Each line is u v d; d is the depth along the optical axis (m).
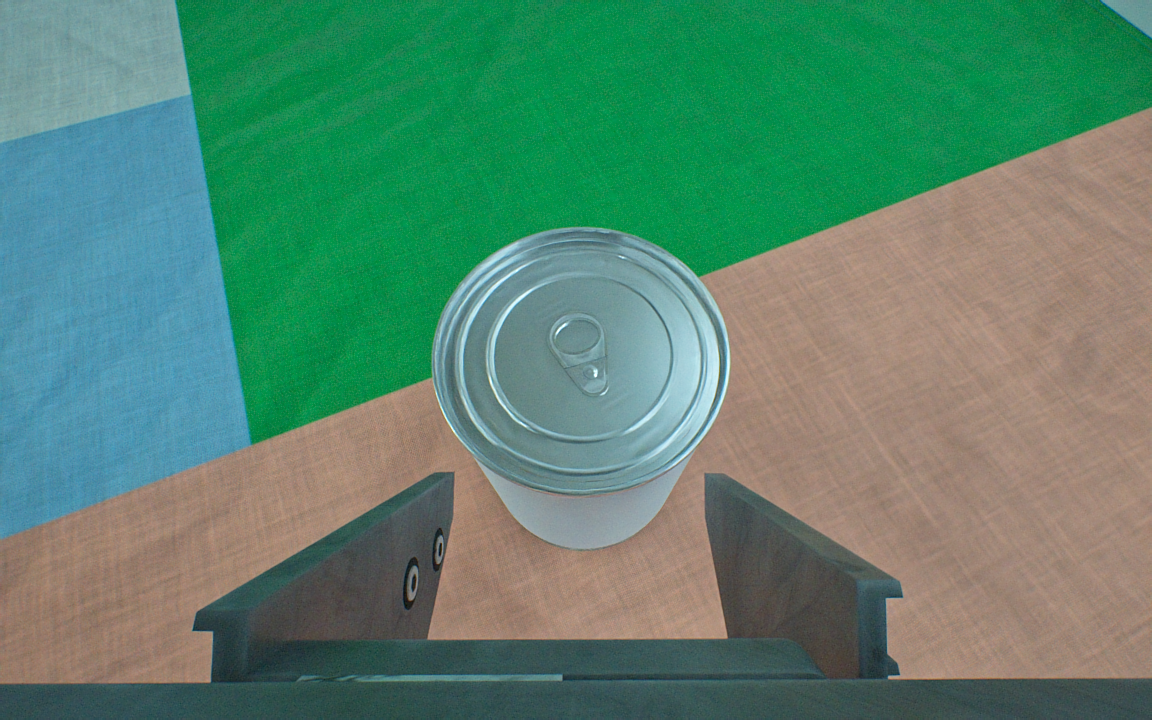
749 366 0.274
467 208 0.316
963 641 0.222
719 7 0.400
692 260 0.302
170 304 0.287
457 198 0.320
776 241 0.308
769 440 0.258
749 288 0.295
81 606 0.224
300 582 0.058
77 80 0.360
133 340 0.277
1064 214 0.319
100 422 0.258
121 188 0.320
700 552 0.236
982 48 0.383
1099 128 0.350
